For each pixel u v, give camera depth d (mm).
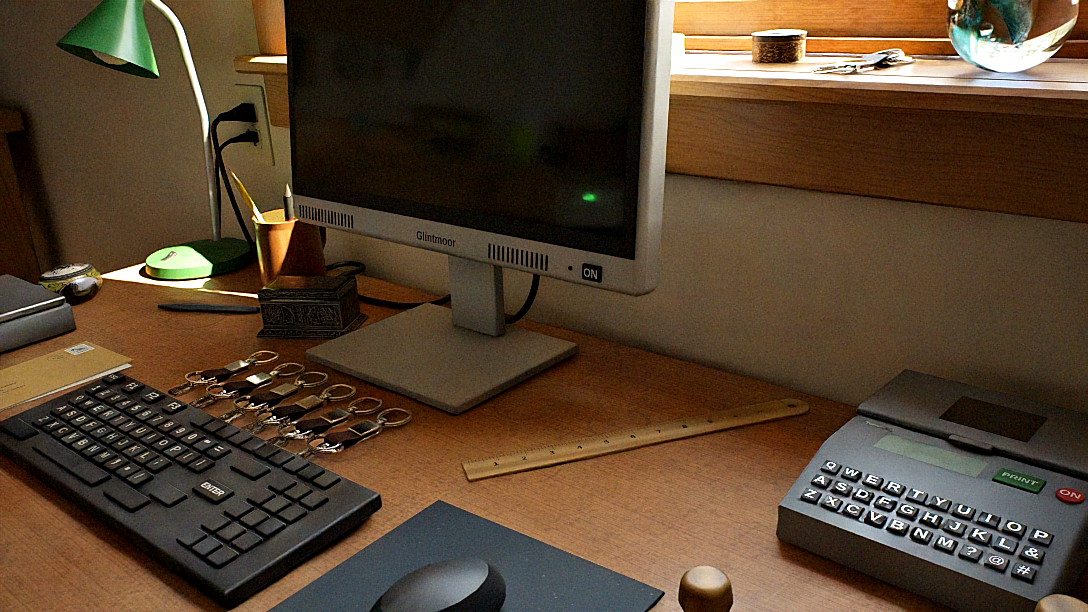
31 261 1953
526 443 800
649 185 773
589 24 773
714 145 856
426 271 1212
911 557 578
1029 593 536
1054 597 473
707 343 949
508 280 1115
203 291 1235
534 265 863
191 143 1510
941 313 780
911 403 704
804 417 816
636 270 791
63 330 1106
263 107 1339
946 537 578
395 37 930
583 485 731
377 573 635
